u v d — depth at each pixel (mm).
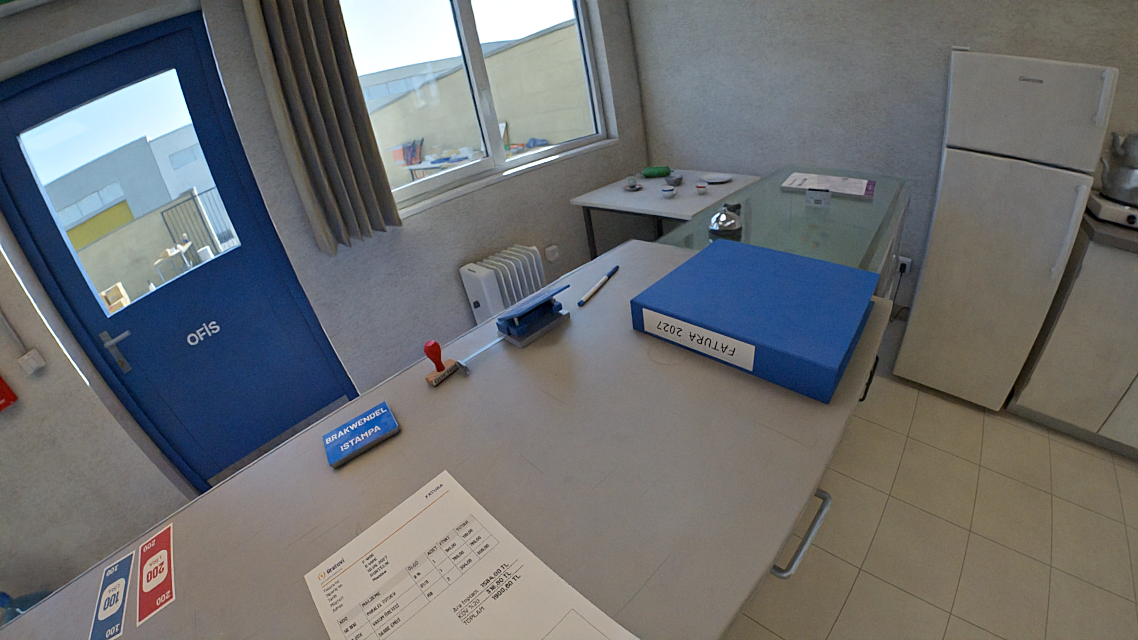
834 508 1157
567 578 322
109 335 1033
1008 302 1029
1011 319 1038
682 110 2344
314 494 441
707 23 1909
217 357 1394
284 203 1334
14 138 613
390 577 337
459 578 332
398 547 367
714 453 411
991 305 1087
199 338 1321
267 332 1536
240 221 1338
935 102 1293
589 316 702
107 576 310
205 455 1415
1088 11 630
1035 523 804
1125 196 652
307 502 430
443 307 1988
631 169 2648
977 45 1028
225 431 1473
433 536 376
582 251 2553
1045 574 667
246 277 1415
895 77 1376
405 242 1750
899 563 919
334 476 466
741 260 668
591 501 390
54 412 818
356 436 510
